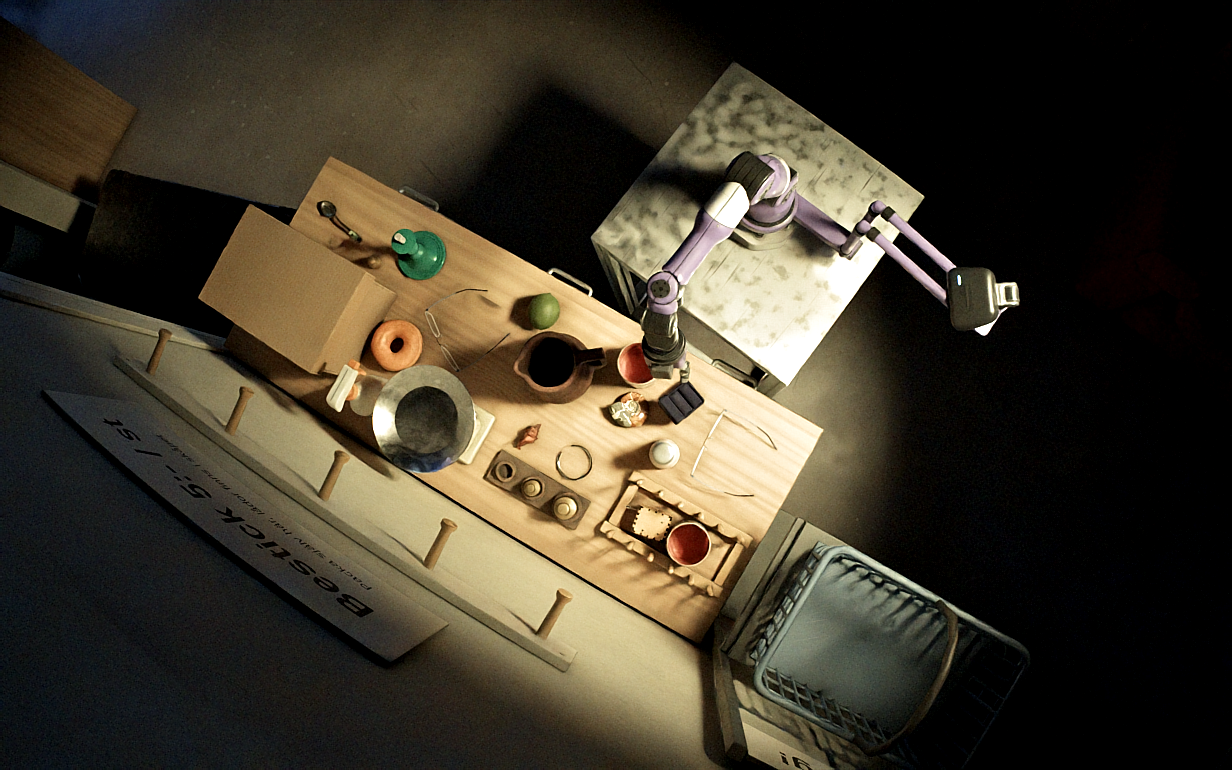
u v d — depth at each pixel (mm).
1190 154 1786
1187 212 1779
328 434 1567
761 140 1628
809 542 1449
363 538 1030
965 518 2400
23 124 2128
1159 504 2354
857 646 1424
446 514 1506
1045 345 2419
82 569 527
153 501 741
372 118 2613
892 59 2514
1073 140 2455
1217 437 2352
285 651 634
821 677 1424
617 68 2569
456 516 1539
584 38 2584
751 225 1517
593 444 1626
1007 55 2490
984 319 1115
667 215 1629
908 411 2435
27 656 380
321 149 2618
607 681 1066
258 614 667
